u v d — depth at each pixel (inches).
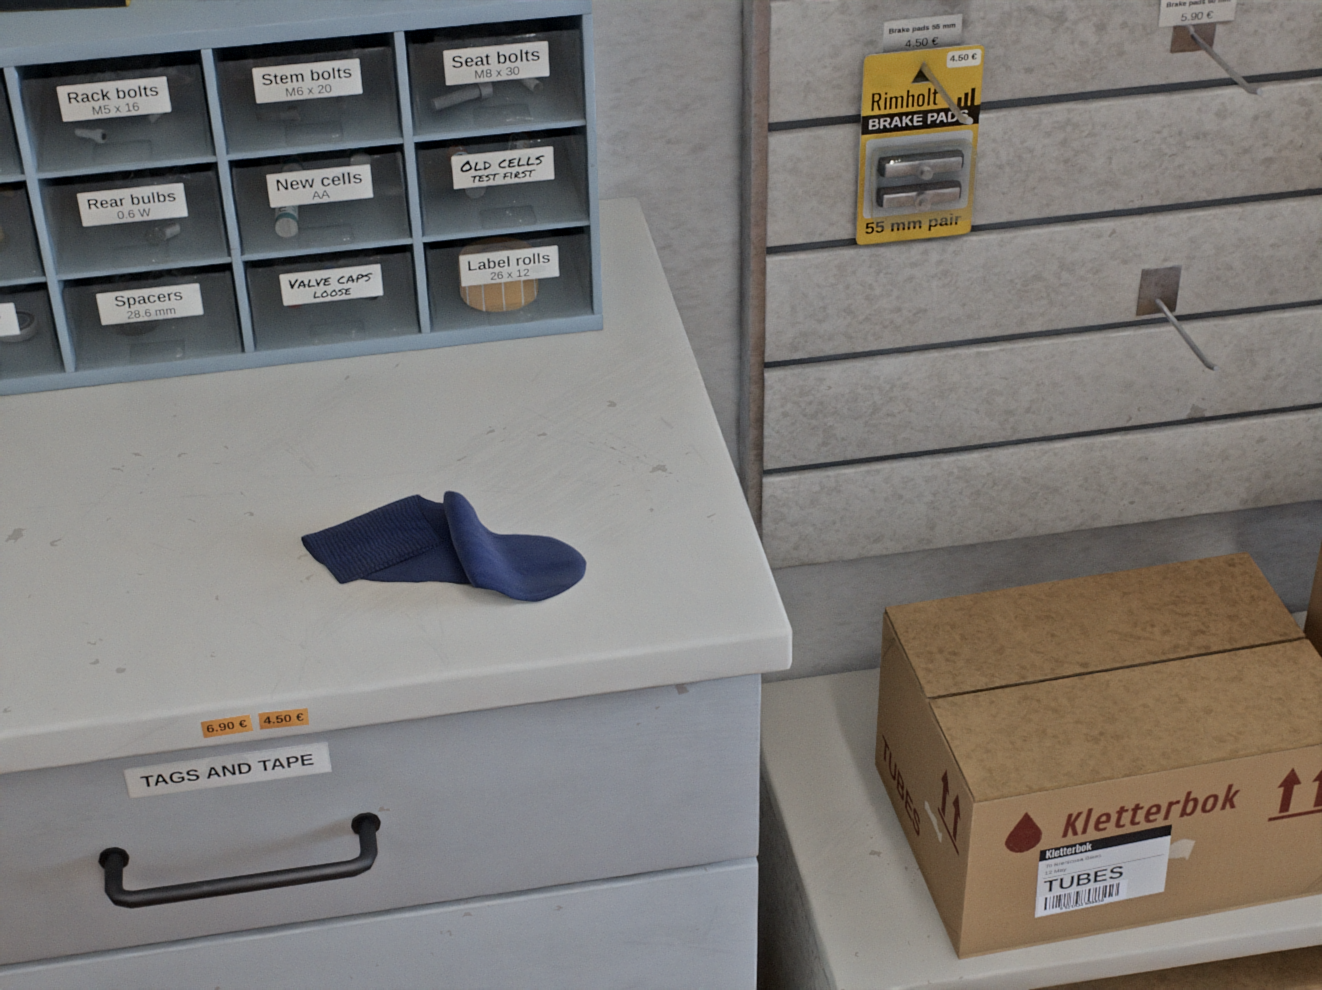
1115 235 66.96
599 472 53.41
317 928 52.32
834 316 66.84
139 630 49.02
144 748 47.37
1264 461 73.20
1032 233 66.39
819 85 62.25
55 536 51.74
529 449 54.20
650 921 54.18
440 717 49.19
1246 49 64.03
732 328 67.87
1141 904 66.28
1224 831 65.17
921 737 66.54
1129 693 65.45
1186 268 68.13
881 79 62.01
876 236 64.97
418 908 52.74
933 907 67.66
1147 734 64.06
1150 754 63.40
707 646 48.54
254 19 52.07
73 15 52.38
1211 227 67.42
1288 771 64.24
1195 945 66.46
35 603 49.81
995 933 65.62
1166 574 69.79
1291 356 70.85
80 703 47.16
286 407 55.77
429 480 53.26
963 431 70.25
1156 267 67.89
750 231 64.51
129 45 51.55
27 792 48.32
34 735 46.64
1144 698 65.27
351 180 54.44
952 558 74.80
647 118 63.22
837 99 62.61
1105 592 69.14
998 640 67.41
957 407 69.65
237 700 47.20
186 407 55.83
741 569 50.41
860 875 68.74
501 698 48.35
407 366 57.16
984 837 63.11
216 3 52.80
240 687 47.49
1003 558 75.20
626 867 52.95
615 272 60.66
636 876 53.45
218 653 48.37
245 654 48.34
